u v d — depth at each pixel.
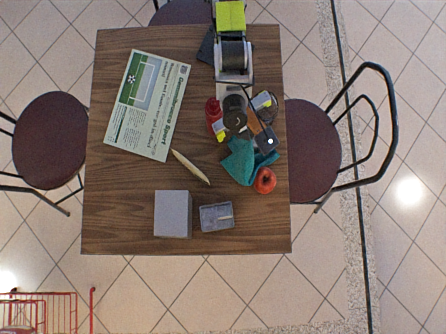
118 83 1.155
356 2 2.223
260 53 1.174
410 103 2.074
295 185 1.364
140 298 1.716
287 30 2.019
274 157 1.073
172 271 1.744
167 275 1.740
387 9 2.213
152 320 1.694
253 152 0.944
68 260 1.754
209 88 1.148
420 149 2.013
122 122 1.118
